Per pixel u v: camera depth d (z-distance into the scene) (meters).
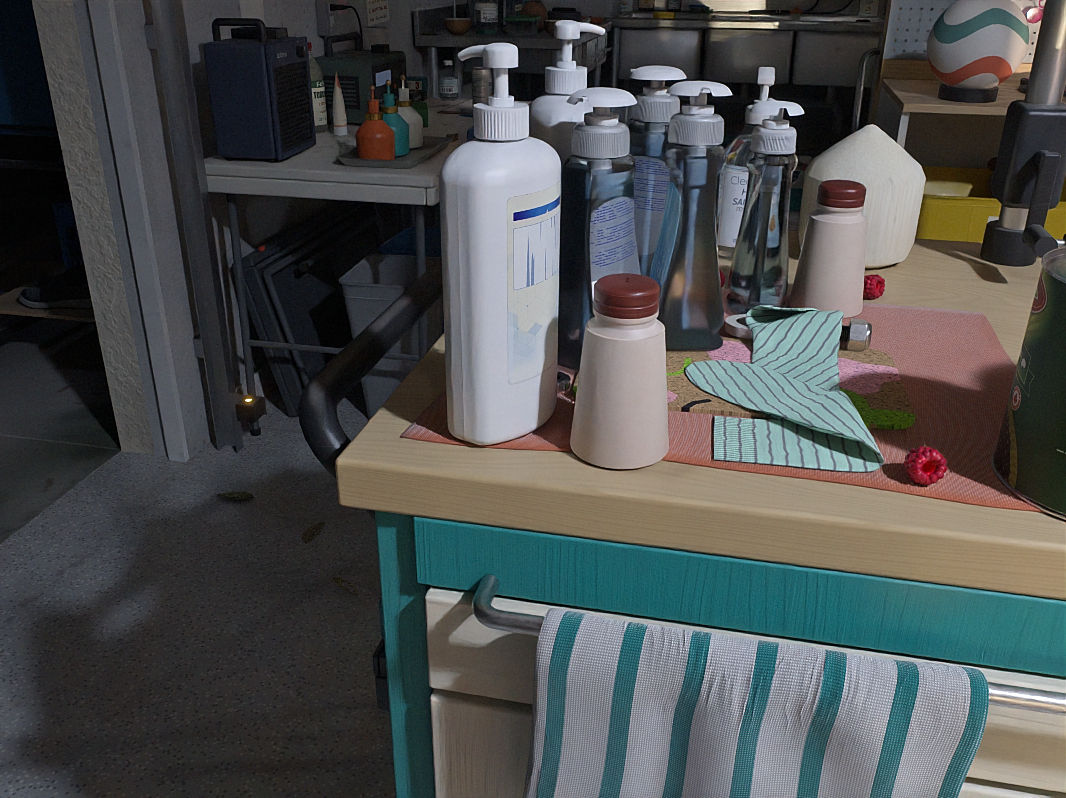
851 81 4.577
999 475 0.566
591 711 0.560
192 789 1.512
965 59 2.077
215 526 2.200
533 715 0.572
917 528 0.522
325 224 2.982
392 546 0.619
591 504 0.560
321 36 2.994
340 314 3.027
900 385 0.682
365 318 2.529
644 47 4.721
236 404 2.387
